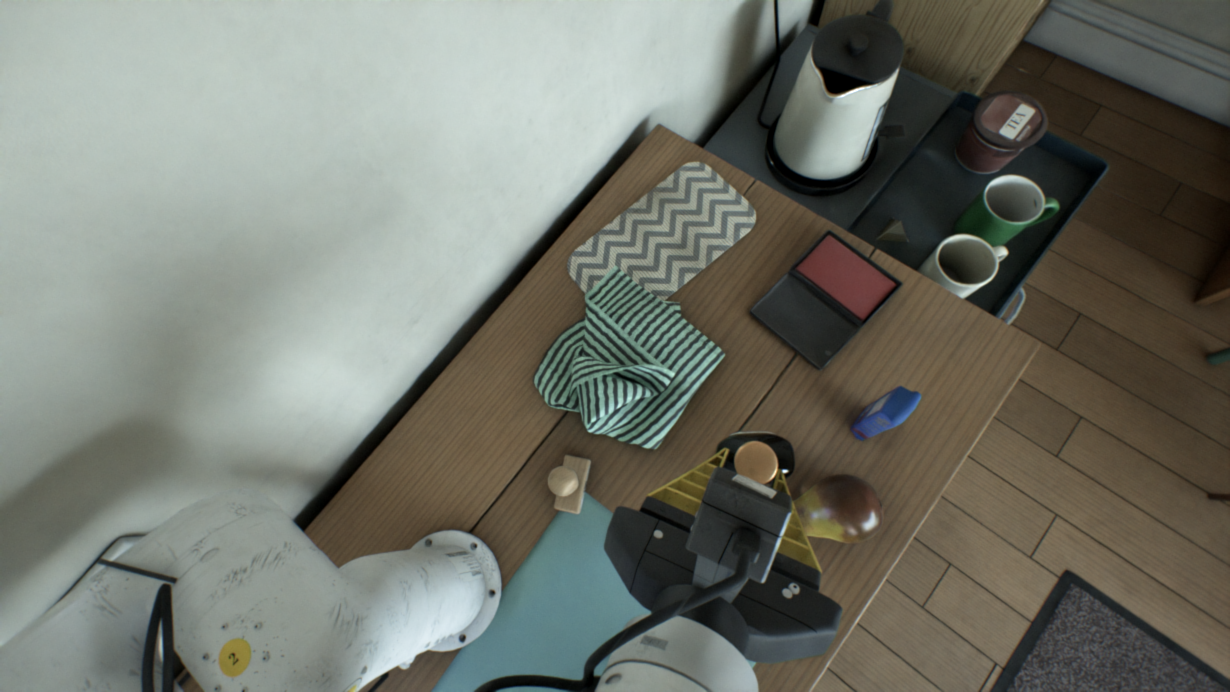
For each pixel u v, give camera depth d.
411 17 0.402
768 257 0.687
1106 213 1.552
